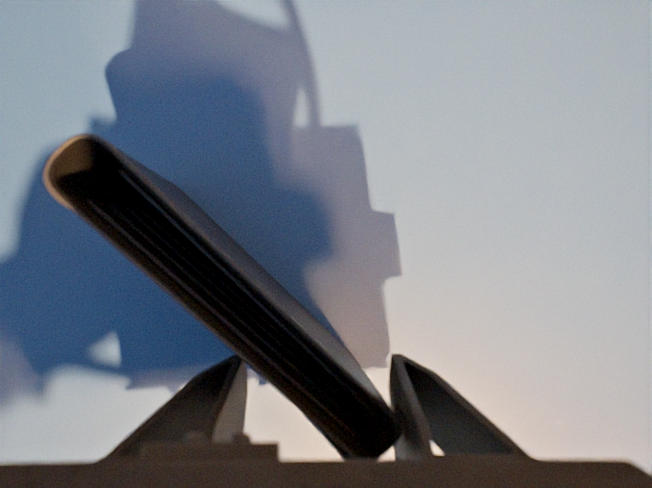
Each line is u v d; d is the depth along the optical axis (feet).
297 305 0.573
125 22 0.647
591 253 0.703
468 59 0.692
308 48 0.670
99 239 0.637
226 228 0.654
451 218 0.684
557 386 0.693
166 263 0.406
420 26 0.686
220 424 0.359
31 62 0.635
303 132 0.667
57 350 0.629
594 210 0.705
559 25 0.706
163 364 0.642
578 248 0.701
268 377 0.383
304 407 0.388
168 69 0.651
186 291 0.398
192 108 0.653
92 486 0.232
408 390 0.395
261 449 0.261
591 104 0.708
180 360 0.644
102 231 0.373
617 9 0.716
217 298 0.435
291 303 0.517
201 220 0.471
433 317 0.678
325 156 0.669
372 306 0.670
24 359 0.625
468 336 0.682
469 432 0.402
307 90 0.669
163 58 0.651
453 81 0.689
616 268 0.706
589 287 0.701
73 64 0.640
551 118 0.702
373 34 0.679
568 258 0.699
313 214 0.665
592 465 0.241
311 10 0.672
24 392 0.624
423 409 0.451
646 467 0.703
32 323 0.627
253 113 0.661
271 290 0.445
